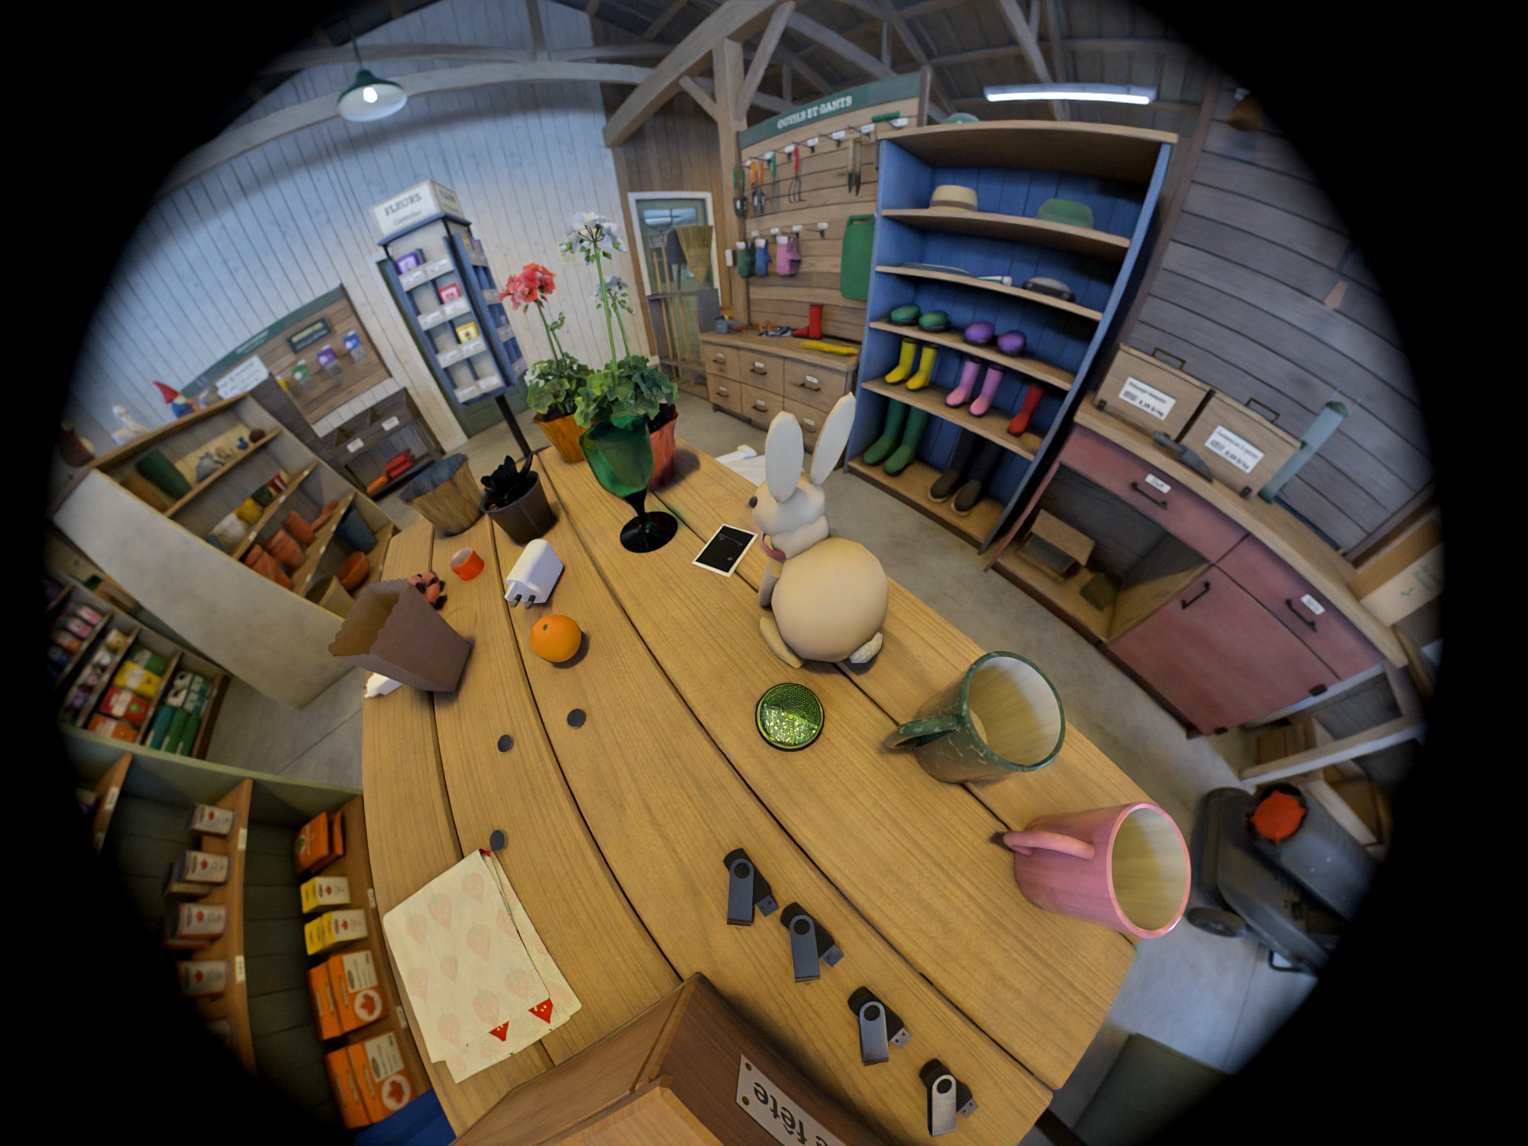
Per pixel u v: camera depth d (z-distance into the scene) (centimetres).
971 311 103.8
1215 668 50.8
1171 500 52.7
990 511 139.9
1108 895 7.9
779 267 150.8
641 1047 7.4
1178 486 49.7
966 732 15.8
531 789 22.2
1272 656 33.7
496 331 98.4
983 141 44.3
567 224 20.4
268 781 37.4
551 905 16.3
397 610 21.4
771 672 28.7
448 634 28.1
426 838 18.1
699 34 64.0
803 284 158.8
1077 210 41.3
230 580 51.6
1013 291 66.5
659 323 261.9
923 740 21.0
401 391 210.6
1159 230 35.8
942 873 16.7
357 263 120.6
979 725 22.9
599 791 22.4
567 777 23.1
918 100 53.8
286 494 86.8
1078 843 10.7
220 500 56.6
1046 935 11.7
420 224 55.4
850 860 18.4
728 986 13.1
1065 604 99.7
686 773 23.4
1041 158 41.7
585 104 133.7
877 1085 7.5
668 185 233.2
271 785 38.2
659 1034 8.1
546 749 24.6
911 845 18.4
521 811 20.9
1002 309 93.2
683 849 19.6
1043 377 75.0
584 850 19.3
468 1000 10.0
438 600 36.9
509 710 26.9
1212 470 44.6
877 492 166.1
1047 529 102.6
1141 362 49.8
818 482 23.6
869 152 82.2
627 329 329.8
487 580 38.6
